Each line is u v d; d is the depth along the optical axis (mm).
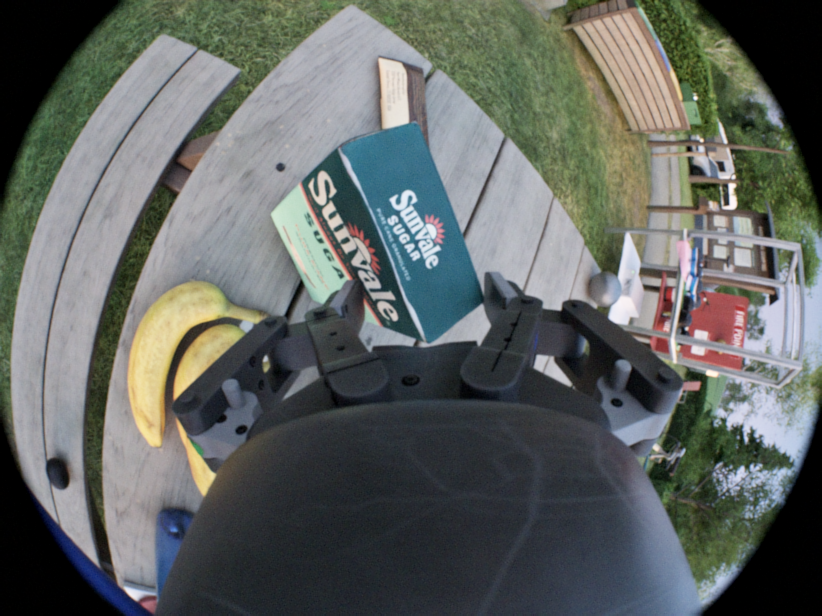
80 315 316
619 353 72
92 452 569
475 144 356
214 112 705
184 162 402
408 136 112
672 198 4326
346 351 77
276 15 702
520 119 1463
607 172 2178
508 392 56
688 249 1556
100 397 603
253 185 230
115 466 172
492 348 73
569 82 1767
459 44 1167
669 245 4101
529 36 1466
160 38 275
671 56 1516
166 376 190
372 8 892
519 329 80
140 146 338
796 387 5047
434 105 315
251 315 236
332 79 246
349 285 143
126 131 311
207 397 67
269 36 717
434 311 131
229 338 217
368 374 63
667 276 2575
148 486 193
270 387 103
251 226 236
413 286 124
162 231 193
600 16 1360
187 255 209
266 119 223
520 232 423
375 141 106
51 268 261
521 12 1407
